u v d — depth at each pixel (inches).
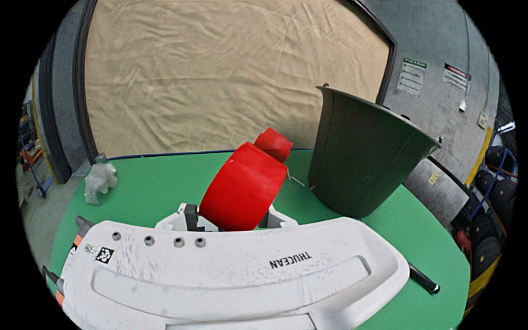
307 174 16.28
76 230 3.76
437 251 7.28
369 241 2.84
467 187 14.71
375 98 21.44
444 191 23.09
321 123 11.59
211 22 8.54
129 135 11.22
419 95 34.29
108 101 8.14
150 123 11.75
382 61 16.91
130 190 9.00
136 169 11.16
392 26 31.74
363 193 9.50
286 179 14.78
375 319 3.87
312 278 2.16
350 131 8.48
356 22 11.70
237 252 2.58
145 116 11.14
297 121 18.51
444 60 17.32
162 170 12.07
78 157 33.06
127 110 9.84
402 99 42.26
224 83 12.71
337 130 9.44
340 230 3.43
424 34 19.62
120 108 9.31
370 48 14.98
